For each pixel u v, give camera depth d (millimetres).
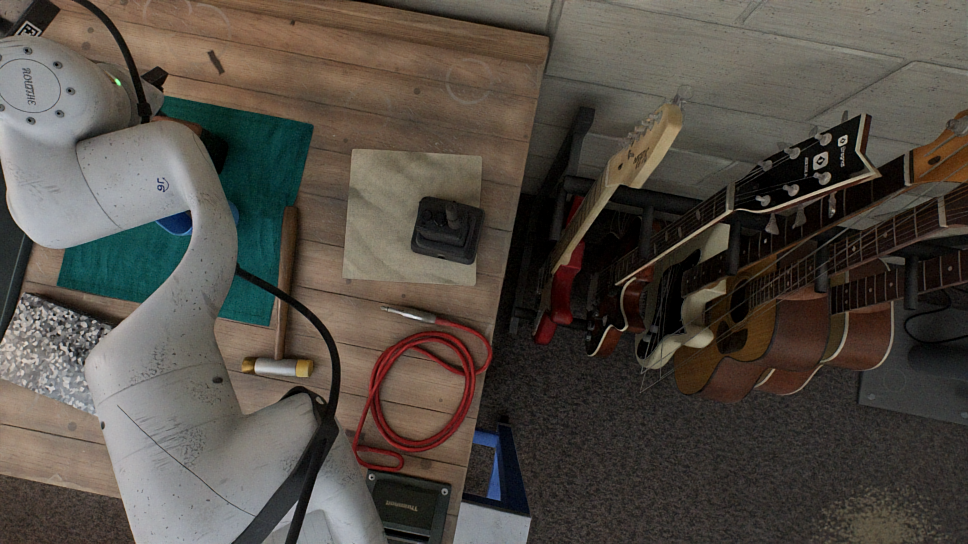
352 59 702
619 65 716
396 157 690
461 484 659
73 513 1530
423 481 651
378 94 698
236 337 674
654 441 1541
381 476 651
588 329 1296
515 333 1534
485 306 676
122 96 448
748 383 1181
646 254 822
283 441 354
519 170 690
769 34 588
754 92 717
